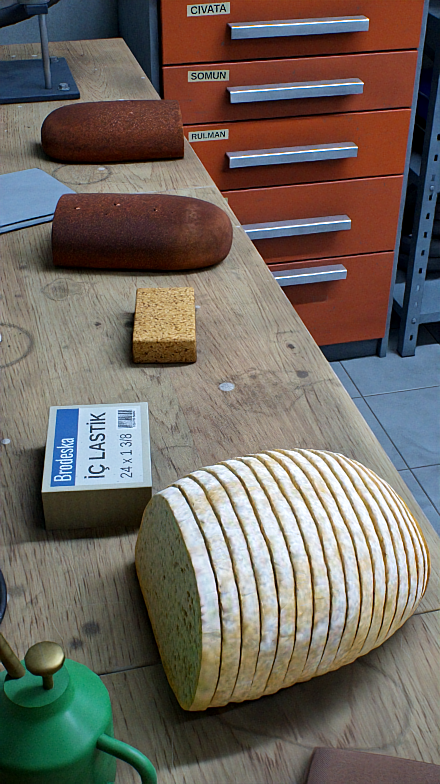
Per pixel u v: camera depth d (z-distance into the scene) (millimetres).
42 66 1779
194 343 960
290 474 671
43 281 1117
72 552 751
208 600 594
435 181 2356
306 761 600
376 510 657
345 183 2289
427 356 2639
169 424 889
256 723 623
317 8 2046
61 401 919
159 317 992
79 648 673
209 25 2011
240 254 1176
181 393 931
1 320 1043
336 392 933
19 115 1592
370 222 2364
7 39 2370
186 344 960
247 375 957
